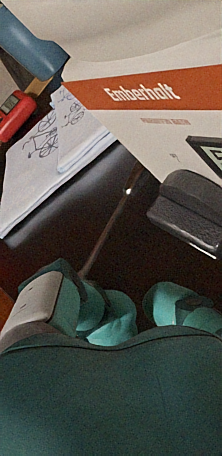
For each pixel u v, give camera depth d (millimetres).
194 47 121
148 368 110
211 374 109
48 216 471
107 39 144
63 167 477
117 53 149
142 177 374
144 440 98
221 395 107
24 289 173
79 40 156
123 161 431
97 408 101
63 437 95
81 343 121
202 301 224
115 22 127
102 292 217
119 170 427
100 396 103
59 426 97
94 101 184
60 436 96
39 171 525
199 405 104
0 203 581
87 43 155
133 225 363
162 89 141
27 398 104
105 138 459
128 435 98
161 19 121
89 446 94
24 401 103
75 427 97
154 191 370
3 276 464
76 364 112
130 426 99
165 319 229
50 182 485
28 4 149
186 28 120
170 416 102
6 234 510
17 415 101
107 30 137
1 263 483
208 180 181
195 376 107
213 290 273
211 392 106
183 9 115
